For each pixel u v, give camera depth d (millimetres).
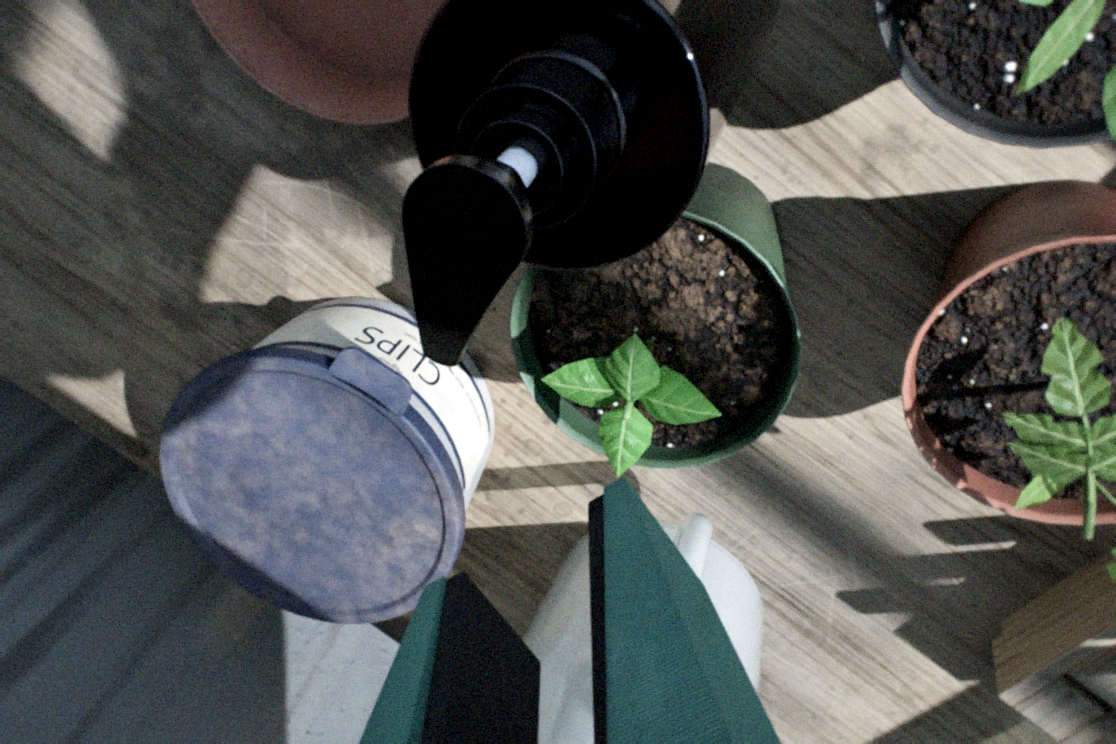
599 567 87
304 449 429
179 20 436
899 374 431
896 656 497
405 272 465
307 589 466
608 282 355
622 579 83
